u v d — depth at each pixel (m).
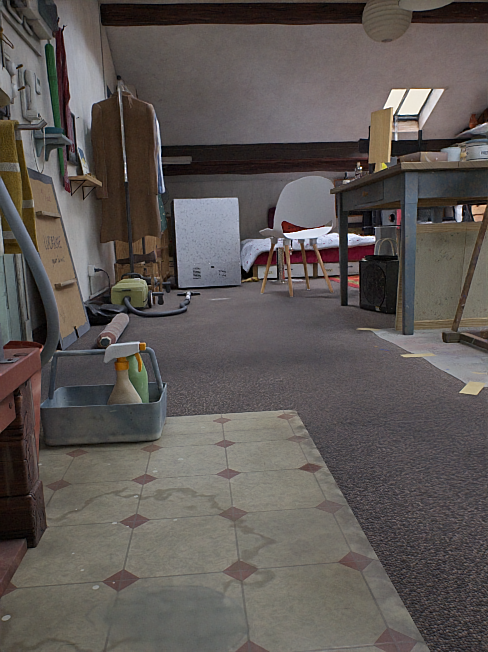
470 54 5.725
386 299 3.206
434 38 5.480
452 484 1.032
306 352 2.243
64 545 0.867
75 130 3.502
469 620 0.671
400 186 2.515
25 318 2.374
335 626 0.665
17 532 0.856
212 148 6.955
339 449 1.221
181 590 0.744
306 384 1.762
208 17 4.920
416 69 5.887
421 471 1.093
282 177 7.808
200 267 5.233
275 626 0.669
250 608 0.703
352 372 1.893
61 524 0.932
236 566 0.795
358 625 0.665
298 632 0.658
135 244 5.003
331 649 0.629
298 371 1.935
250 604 0.711
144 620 0.687
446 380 1.748
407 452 1.190
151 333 2.843
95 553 0.841
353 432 1.322
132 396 1.307
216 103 6.199
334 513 0.935
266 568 0.787
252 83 5.927
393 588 0.736
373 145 3.068
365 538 0.859
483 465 1.110
